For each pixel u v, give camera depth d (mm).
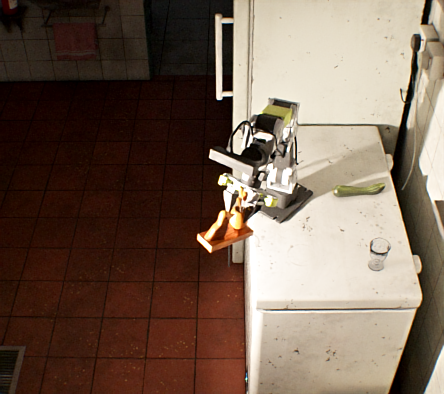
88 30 3674
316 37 2229
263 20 2185
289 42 2242
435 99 2150
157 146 3682
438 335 2111
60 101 3996
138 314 2849
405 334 1995
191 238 3177
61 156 3617
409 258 1975
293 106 1820
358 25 2198
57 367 2649
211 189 3429
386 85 2361
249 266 2247
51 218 3269
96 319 2827
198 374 2634
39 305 2877
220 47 2295
